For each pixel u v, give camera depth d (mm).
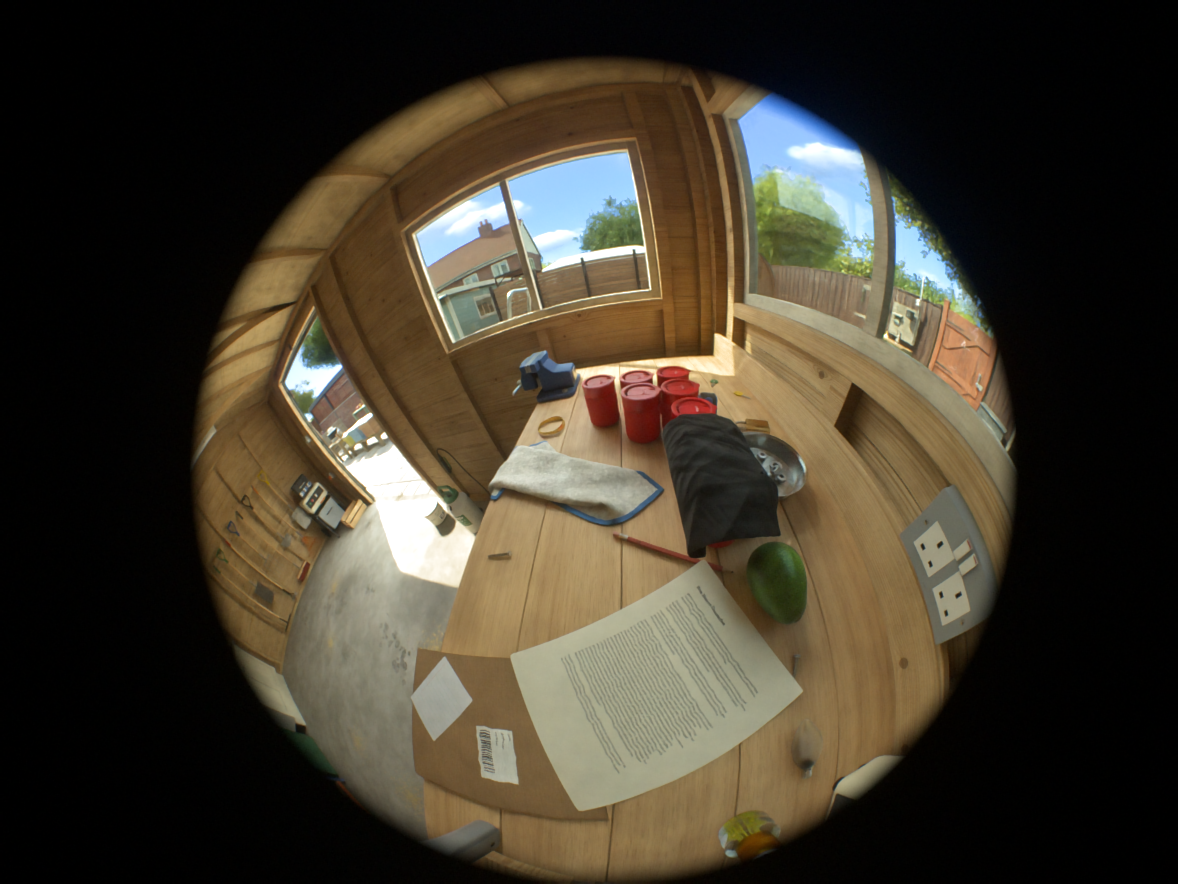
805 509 277
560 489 385
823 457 290
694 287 678
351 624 934
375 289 566
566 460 433
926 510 83
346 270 420
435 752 101
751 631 192
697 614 224
